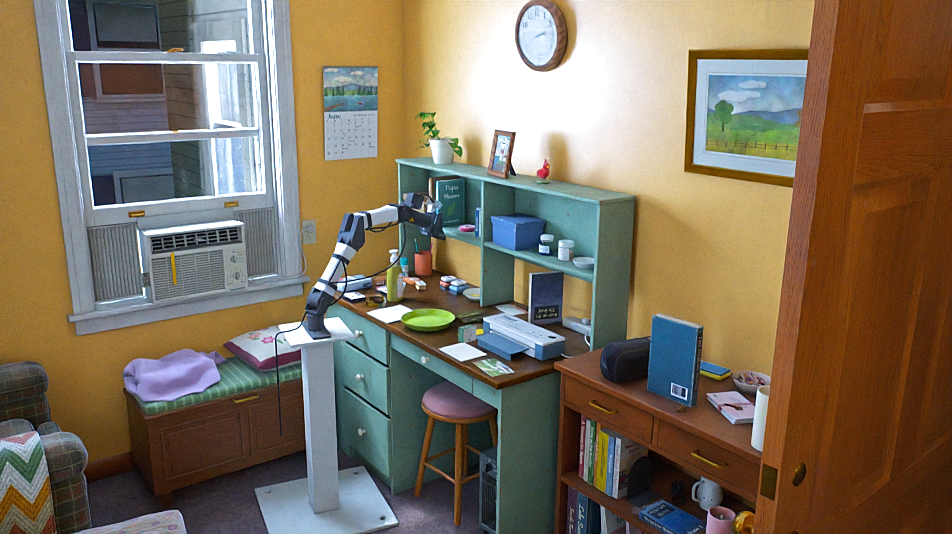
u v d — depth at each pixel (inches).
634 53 101.26
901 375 57.55
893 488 60.78
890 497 60.77
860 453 55.18
